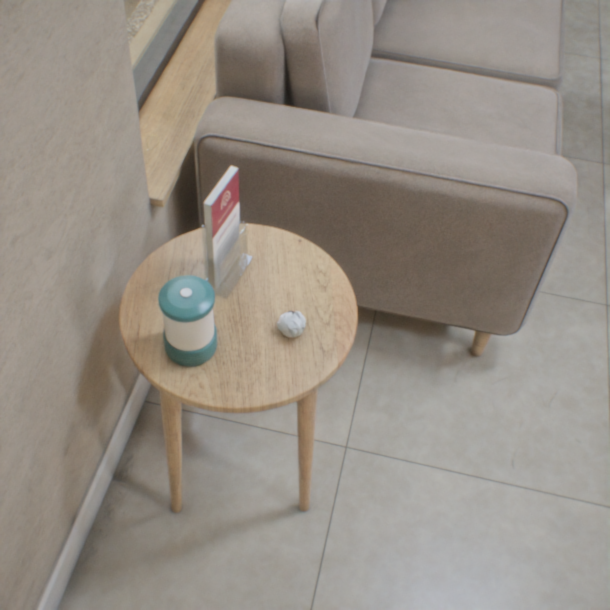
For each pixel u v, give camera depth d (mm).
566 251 2262
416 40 2140
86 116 1263
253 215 1738
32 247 1171
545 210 1551
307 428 1470
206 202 1273
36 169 1133
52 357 1326
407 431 1864
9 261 1110
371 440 1845
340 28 1627
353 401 1911
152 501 1726
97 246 1423
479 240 1641
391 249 1721
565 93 2749
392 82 2025
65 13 1123
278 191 1667
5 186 1056
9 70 1006
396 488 1770
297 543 1679
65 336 1363
